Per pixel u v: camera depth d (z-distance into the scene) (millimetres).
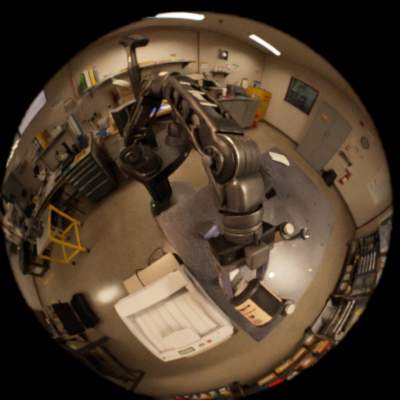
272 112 2436
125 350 587
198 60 995
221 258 155
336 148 1170
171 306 346
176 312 332
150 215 1530
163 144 689
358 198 1082
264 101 2141
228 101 1538
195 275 478
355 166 922
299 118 1845
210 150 130
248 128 2586
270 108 2386
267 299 169
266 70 1388
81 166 976
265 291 184
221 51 862
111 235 1390
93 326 629
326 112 873
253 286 192
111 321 829
